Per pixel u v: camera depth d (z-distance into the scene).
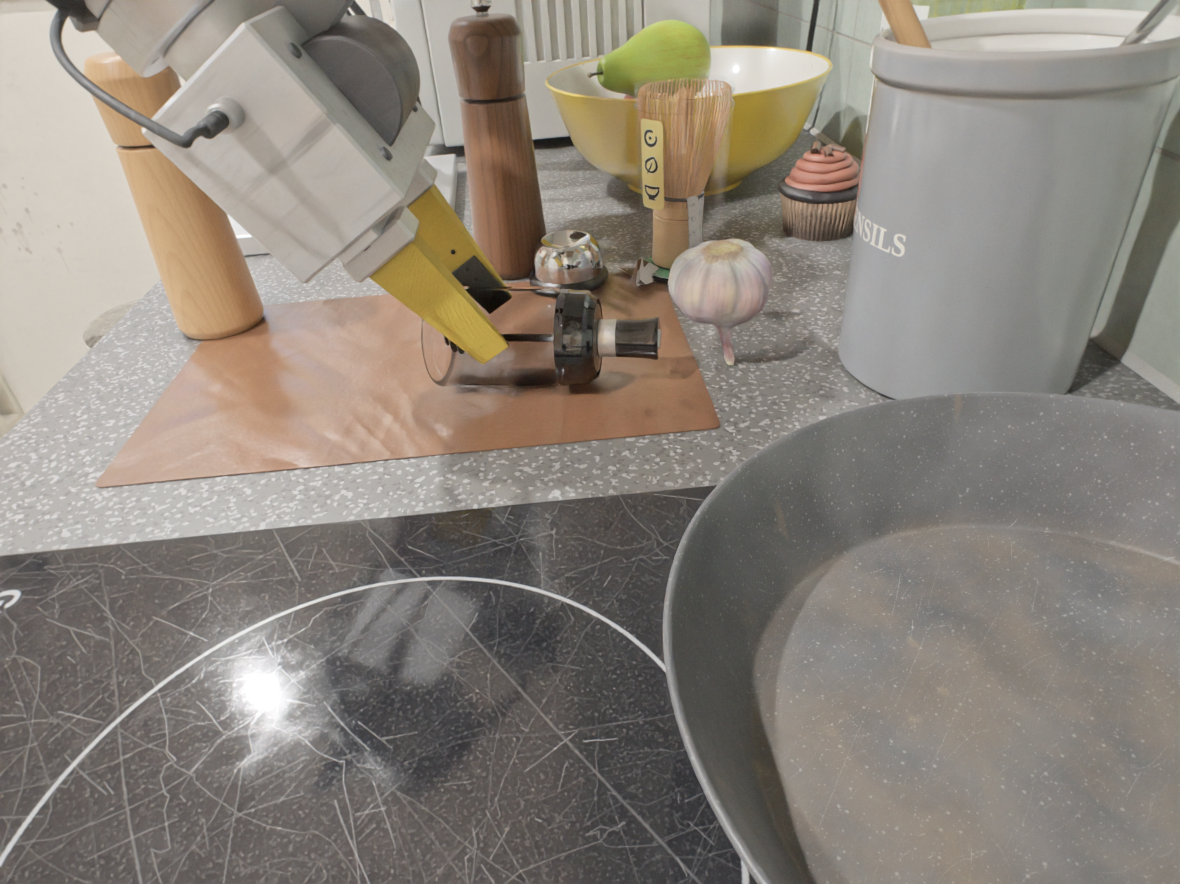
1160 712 0.231
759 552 0.269
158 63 0.333
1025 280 0.341
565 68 0.741
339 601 0.299
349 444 0.399
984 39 0.391
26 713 0.265
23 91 1.634
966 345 0.363
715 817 0.218
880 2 0.359
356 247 0.335
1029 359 0.363
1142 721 0.229
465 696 0.258
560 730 0.245
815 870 0.200
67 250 1.823
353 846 0.219
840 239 0.589
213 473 0.385
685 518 0.325
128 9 0.298
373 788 0.233
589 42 0.816
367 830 0.222
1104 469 0.288
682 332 0.478
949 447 0.299
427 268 0.361
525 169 0.533
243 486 0.376
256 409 0.435
